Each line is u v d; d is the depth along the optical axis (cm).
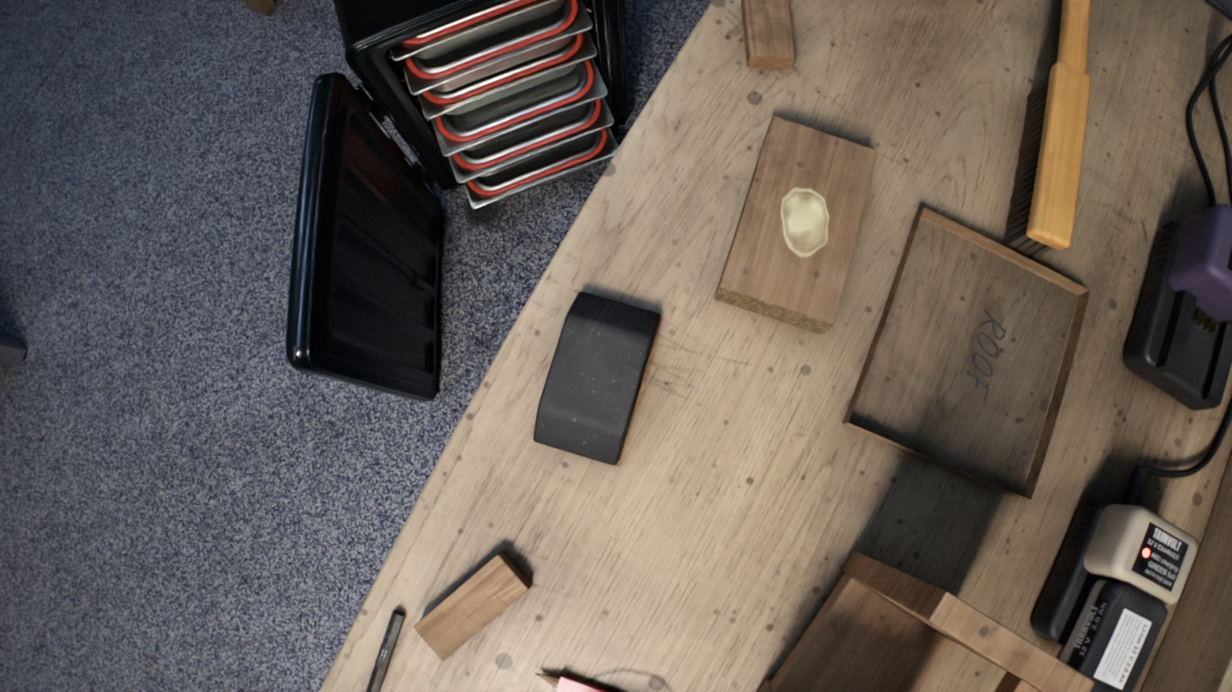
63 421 138.7
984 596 50.1
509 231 148.1
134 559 133.6
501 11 99.3
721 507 51.2
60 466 136.7
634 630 49.5
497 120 120.3
